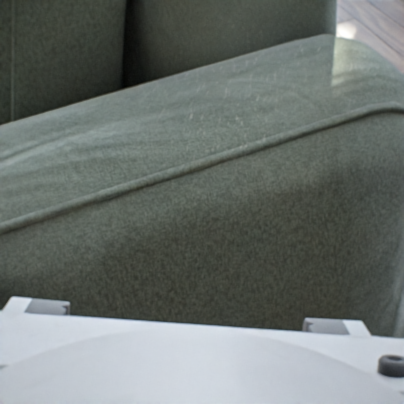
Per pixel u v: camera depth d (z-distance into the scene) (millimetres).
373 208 708
